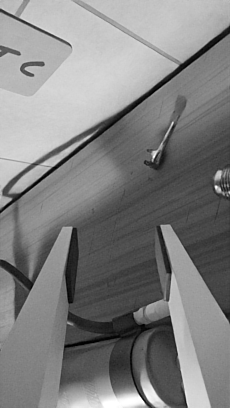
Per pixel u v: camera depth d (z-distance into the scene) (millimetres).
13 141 359
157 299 302
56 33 243
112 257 344
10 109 310
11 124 331
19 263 469
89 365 281
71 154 413
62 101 315
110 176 354
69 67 277
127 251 330
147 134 322
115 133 353
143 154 324
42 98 305
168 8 244
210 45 289
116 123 352
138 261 320
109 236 349
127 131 341
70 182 400
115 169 349
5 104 302
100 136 369
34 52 189
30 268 449
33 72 203
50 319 105
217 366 89
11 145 365
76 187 392
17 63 194
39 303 111
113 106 340
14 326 103
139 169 326
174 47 282
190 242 282
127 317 271
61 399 295
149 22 252
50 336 99
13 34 175
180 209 291
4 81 205
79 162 391
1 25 169
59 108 324
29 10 222
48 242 424
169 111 306
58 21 234
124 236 334
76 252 152
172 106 304
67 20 235
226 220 261
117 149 349
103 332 292
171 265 129
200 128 282
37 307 110
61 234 150
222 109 269
